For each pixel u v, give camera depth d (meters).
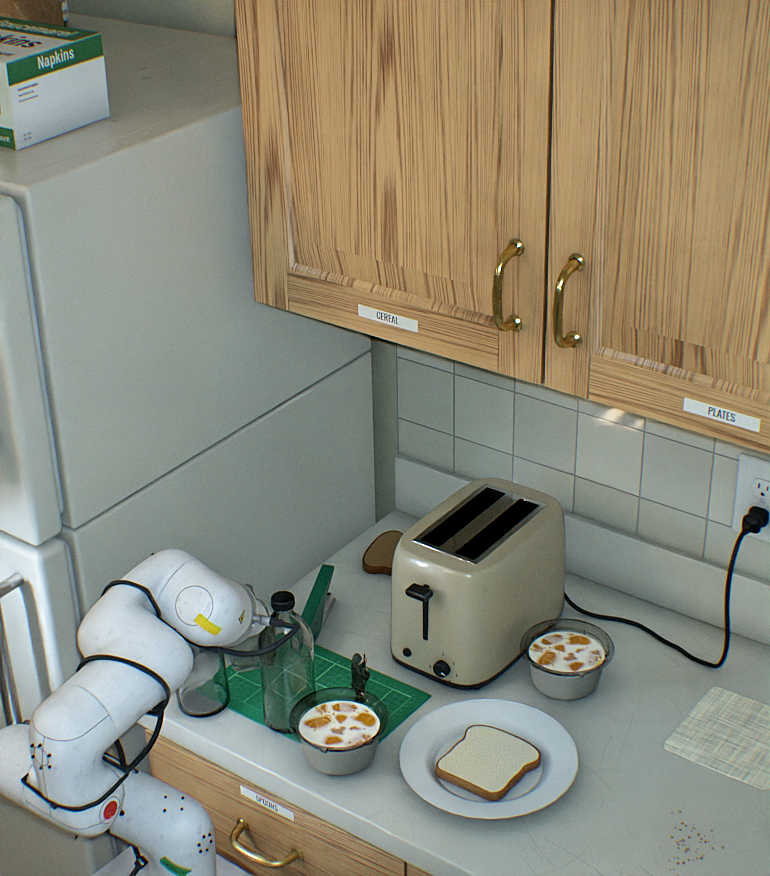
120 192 1.812
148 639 1.560
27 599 1.934
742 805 1.844
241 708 2.043
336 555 2.368
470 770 1.894
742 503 2.060
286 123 1.869
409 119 1.743
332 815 1.888
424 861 1.811
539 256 1.710
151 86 2.037
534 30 1.589
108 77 2.086
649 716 2.001
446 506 2.123
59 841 2.167
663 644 2.138
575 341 1.719
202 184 1.926
